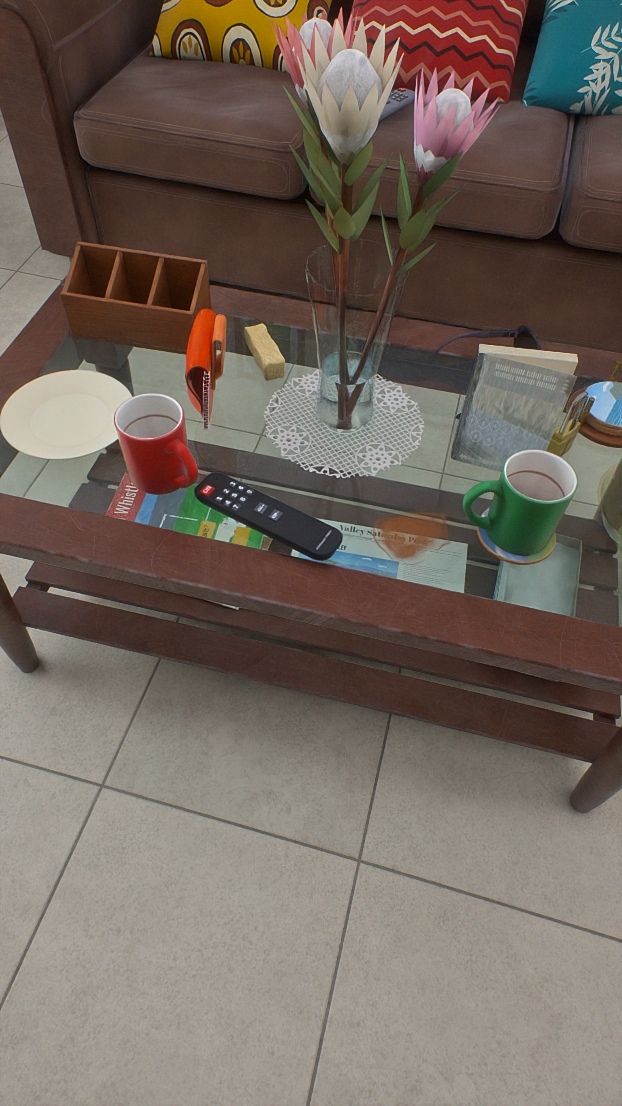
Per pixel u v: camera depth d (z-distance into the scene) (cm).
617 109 152.1
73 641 123.2
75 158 160.2
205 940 96.4
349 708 117.0
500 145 143.5
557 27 151.4
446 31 152.0
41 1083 87.2
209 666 106.5
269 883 100.8
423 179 70.4
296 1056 89.2
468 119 64.0
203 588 79.1
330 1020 91.5
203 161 149.3
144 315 99.3
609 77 148.4
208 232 166.1
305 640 109.6
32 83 147.3
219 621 111.3
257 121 147.7
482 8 151.5
